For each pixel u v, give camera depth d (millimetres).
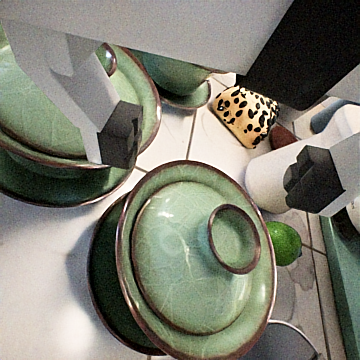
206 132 281
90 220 169
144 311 100
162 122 249
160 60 220
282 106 385
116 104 77
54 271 145
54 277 144
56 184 157
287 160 233
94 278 139
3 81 106
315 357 161
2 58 110
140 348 133
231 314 122
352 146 74
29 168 138
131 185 198
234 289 120
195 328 112
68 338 135
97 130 68
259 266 150
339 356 244
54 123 110
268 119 286
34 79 57
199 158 256
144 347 135
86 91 65
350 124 184
